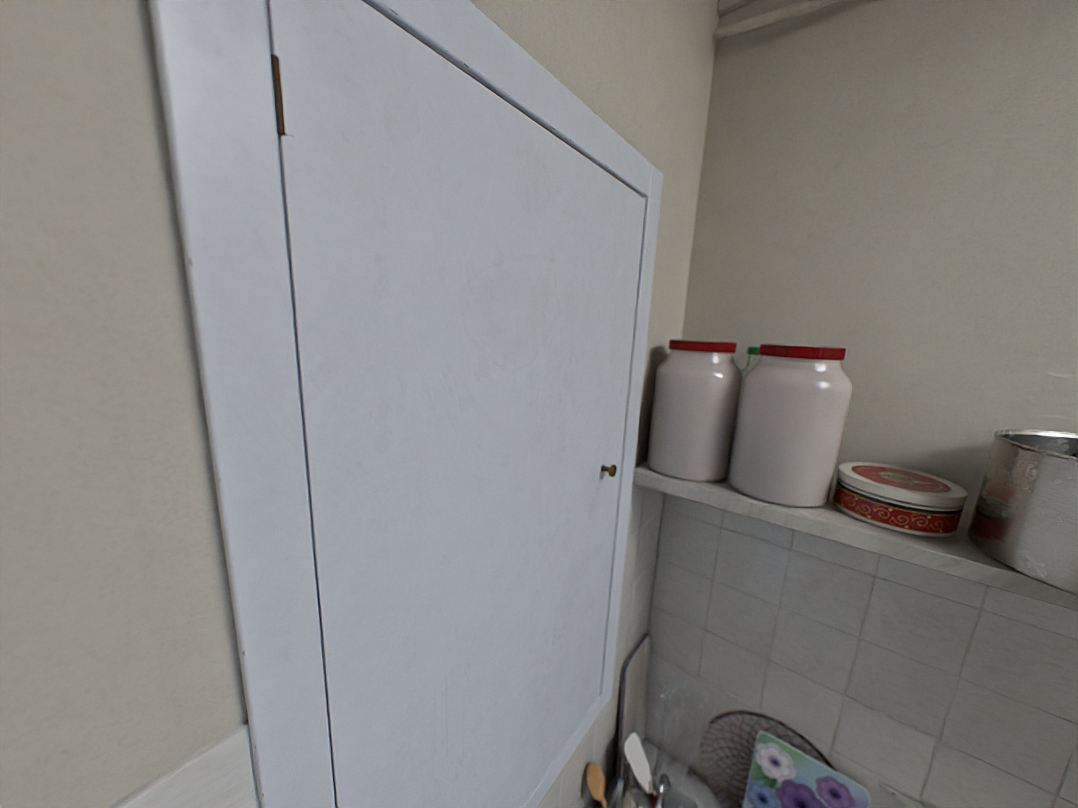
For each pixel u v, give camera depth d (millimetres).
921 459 765
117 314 233
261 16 247
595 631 847
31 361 211
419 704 463
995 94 648
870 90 737
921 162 710
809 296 838
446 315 402
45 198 206
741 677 1035
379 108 316
